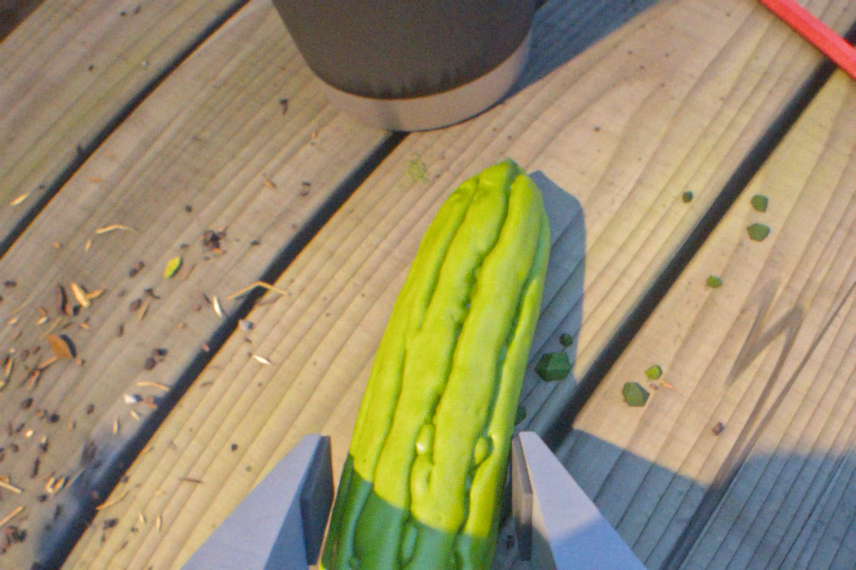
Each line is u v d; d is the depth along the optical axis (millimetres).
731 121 228
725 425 205
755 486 202
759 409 207
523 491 155
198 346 210
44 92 231
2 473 199
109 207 219
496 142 224
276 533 126
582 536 133
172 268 212
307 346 208
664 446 204
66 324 208
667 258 218
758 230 216
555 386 207
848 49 228
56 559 199
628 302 214
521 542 159
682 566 197
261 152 223
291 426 203
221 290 212
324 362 207
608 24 237
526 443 174
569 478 156
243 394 205
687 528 199
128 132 225
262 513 133
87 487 199
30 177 222
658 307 215
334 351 208
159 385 204
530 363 208
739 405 207
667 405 206
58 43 236
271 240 216
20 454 200
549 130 226
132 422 203
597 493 201
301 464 155
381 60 189
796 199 222
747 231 219
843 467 204
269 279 219
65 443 201
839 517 201
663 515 200
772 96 231
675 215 220
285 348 208
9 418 203
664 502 201
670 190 222
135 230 217
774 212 221
